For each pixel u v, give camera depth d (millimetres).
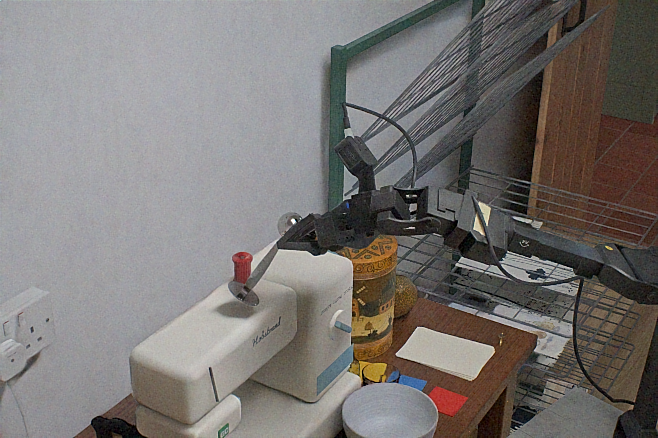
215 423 1362
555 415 1776
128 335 1728
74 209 1532
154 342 1358
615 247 1367
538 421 1761
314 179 2148
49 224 1494
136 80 1579
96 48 1484
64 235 1527
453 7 2537
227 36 1753
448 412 1698
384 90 2325
